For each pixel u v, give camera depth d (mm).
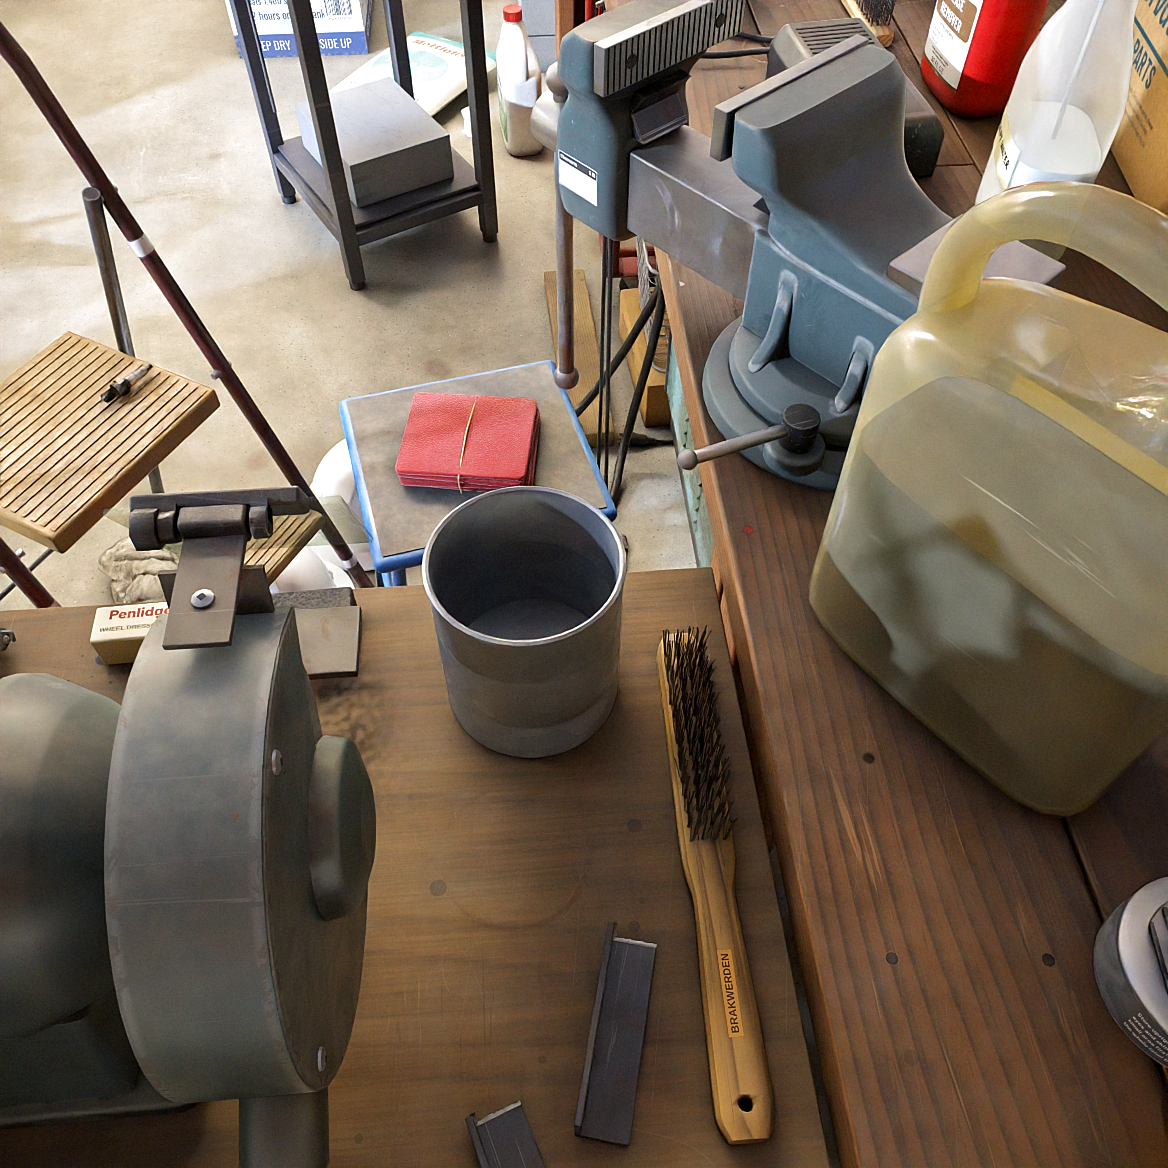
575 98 683
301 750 370
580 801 563
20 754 358
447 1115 470
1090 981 478
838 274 601
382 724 592
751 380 669
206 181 2562
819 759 546
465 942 517
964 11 885
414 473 1284
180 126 2718
